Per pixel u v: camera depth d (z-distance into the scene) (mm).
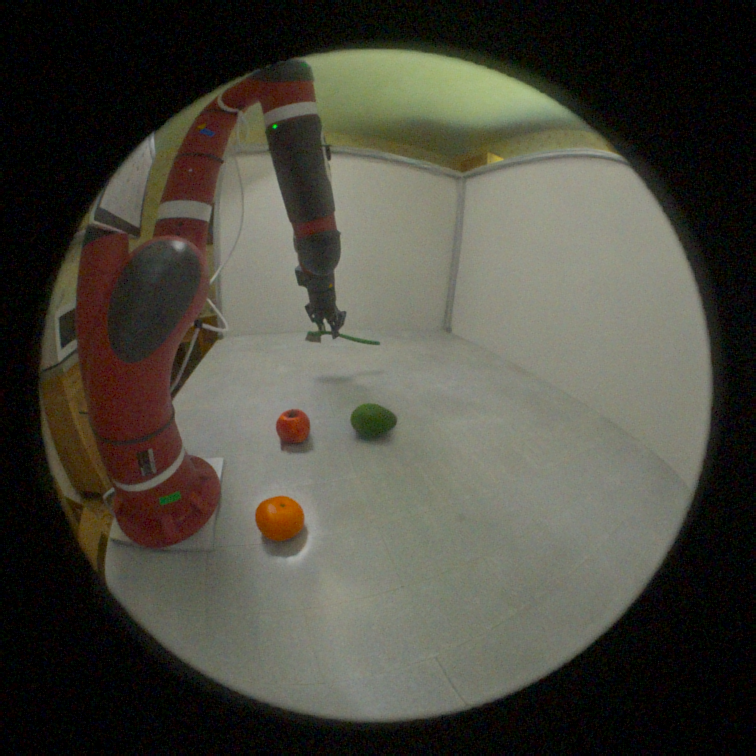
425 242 1334
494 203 1054
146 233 1604
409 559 315
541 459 516
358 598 260
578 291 756
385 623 231
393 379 860
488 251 1170
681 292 349
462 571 296
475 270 1287
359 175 1078
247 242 1067
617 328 630
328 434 567
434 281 1451
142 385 216
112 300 174
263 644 185
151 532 258
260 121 1386
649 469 444
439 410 695
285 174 327
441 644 203
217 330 377
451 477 468
